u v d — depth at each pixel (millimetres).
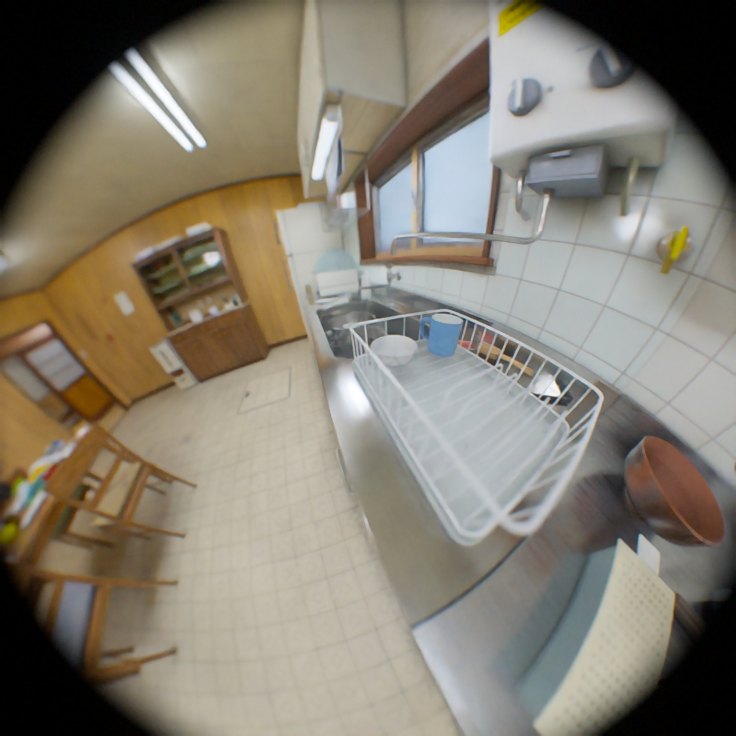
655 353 106
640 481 84
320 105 228
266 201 1330
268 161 894
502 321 425
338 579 552
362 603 469
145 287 1002
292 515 792
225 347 1870
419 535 162
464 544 133
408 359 334
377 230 1120
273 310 2254
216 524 684
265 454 1107
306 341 2646
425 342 501
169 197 705
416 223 724
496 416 283
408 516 181
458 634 75
